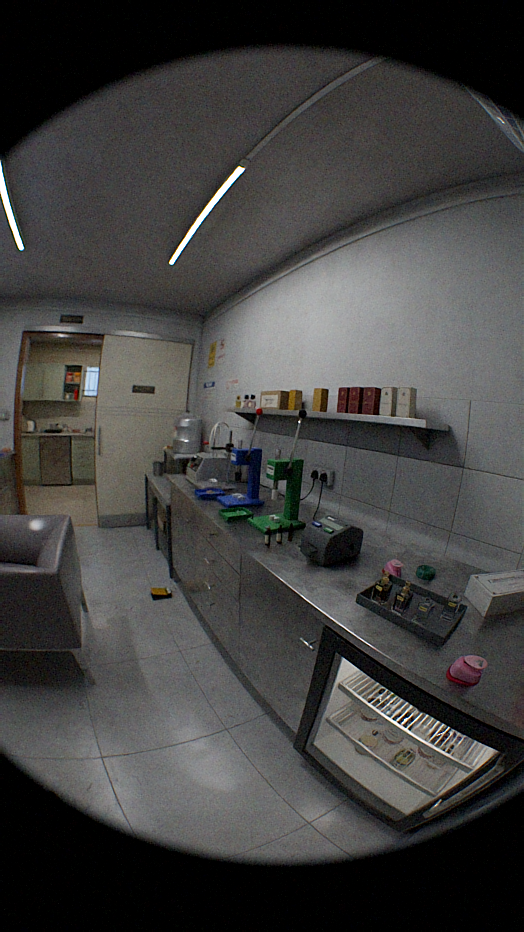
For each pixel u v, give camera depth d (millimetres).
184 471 3351
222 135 629
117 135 488
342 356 1413
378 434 1247
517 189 507
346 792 474
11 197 545
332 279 1442
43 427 4019
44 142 323
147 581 1997
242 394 2298
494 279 740
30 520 1175
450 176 686
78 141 427
